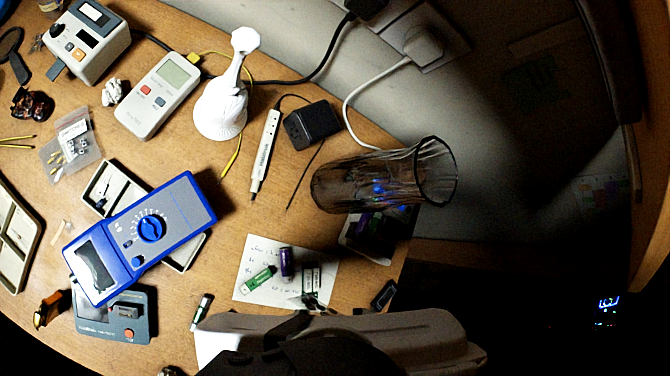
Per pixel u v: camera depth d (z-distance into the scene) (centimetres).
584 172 32.2
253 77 36.5
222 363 9.8
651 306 35.5
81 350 21.4
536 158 36.9
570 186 37.9
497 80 27.5
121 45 25.4
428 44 24.4
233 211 34.1
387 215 42.6
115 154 27.2
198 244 30.5
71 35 19.1
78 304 21.3
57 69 19.9
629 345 59.8
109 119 26.8
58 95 22.6
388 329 16.8
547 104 26.0
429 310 19.5
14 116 17.9
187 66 29.9
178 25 31.3
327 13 28.8
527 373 73.6
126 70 27.8
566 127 27.1
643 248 6.6
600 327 65.9
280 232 36.9
